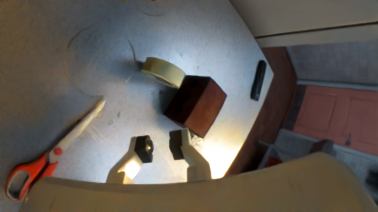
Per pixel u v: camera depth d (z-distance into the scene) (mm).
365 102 700
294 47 1528
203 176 72
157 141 241
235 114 278
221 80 264
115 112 226
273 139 1690
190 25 246
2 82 194
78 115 216
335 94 1120
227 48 266
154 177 244
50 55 206
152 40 233
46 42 204
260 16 257
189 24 246
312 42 189
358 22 91
